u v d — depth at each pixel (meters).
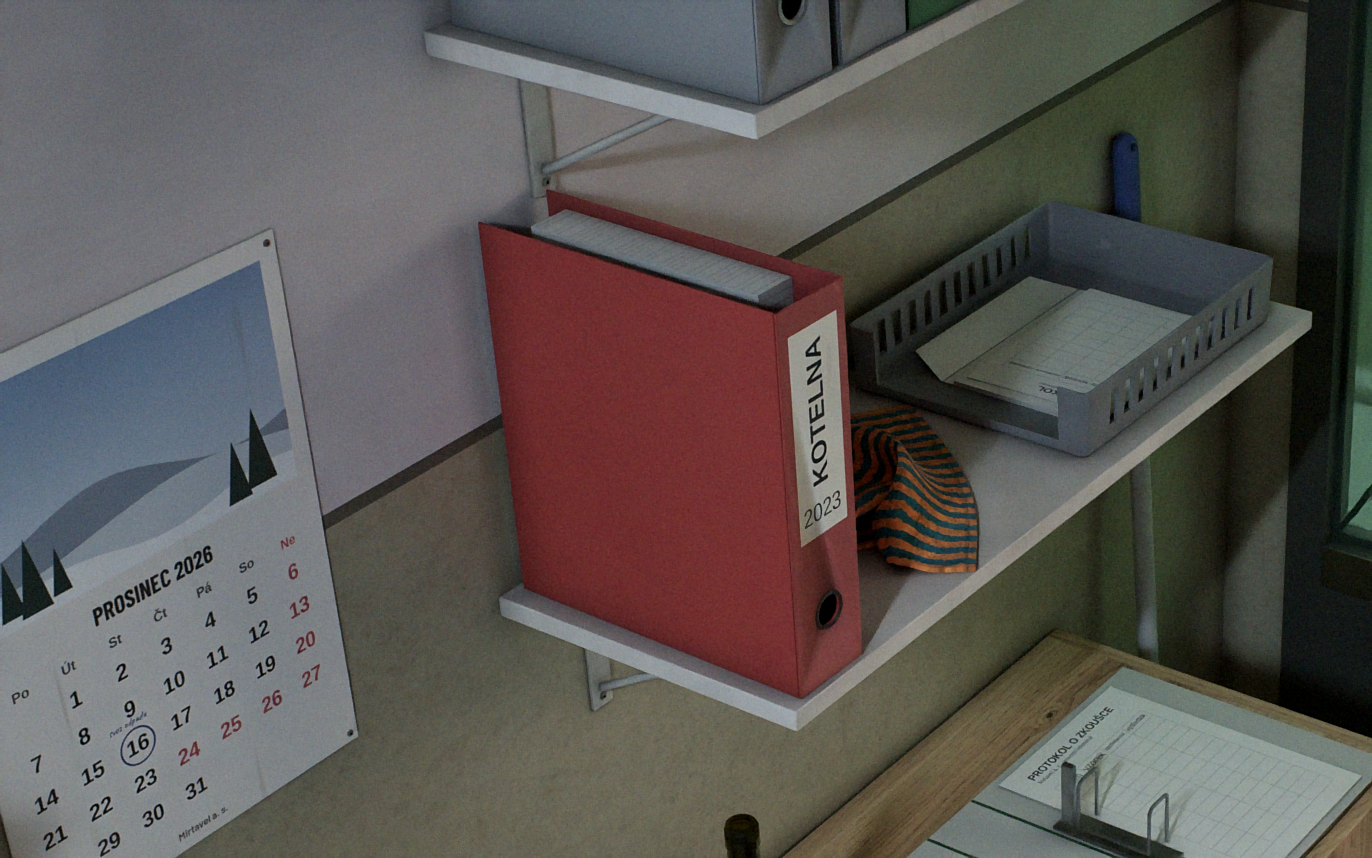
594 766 2.294
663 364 1.921
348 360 1.915
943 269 2.494
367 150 1.874
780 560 1.938
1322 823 2.608
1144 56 2.752
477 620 2.112
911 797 2.660
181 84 1.721
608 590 2.071
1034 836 2.598
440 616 2.074
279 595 1.919
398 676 2.052
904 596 2.116
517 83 1.983
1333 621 3.188
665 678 2.049
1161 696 2.803
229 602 1.879
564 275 1.942
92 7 1.648
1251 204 3.002
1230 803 2.636
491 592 2.117
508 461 2.075
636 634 2.074
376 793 2.068
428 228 1.946
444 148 1.937
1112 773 2.682
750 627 1.990
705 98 1.767
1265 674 3.294
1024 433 2.329
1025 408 2.378
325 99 1.828
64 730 1.785
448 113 1.931
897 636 2.070
